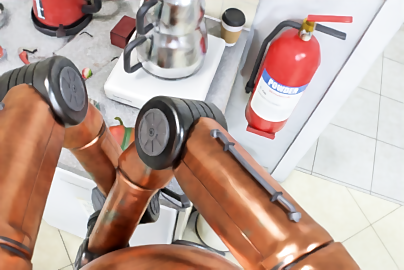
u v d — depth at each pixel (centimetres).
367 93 229.3
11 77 47.1
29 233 37.0
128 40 107.1
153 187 54.7
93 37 110.1
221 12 115.6
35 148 41.1
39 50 105.8
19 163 38.3
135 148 53.6
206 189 43.3
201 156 44.2
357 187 198.6
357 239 184.8
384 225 189.9
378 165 206.2
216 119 50.3
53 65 46.4
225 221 41.1
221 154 43.4
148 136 48.9
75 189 105.7
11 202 35.7
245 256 39.1
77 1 103.9
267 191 40.0
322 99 133.9
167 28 83.7
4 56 103.6
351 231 186.5
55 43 107.6
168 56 89.5
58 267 163.1
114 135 88.0
